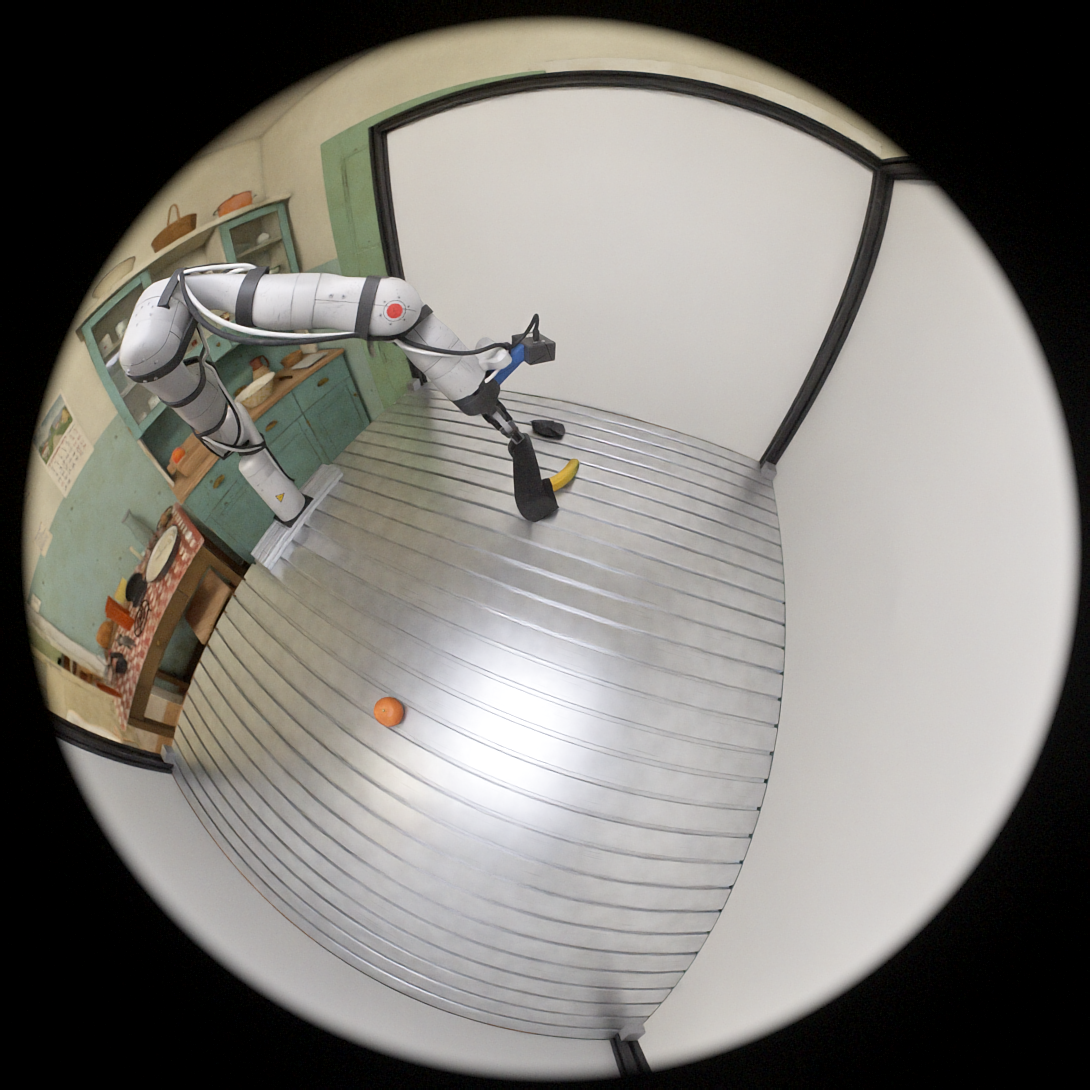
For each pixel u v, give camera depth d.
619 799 0.388
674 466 0.788
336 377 1.380
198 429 0.272
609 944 0.224
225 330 0.679
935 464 0.195
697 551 0.647
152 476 0.667
